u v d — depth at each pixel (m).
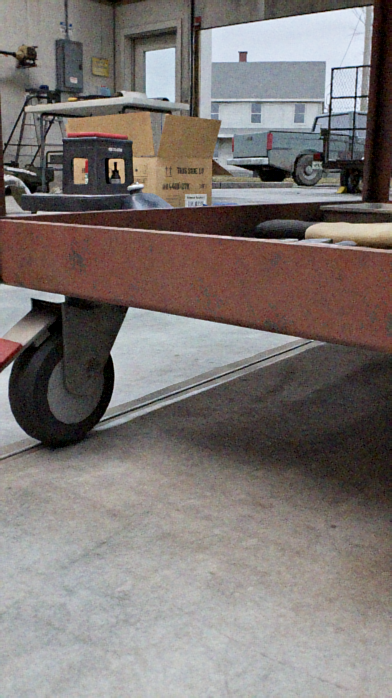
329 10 6.729
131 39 8.708
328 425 0.583
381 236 0.664
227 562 0.374
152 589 0.348
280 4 7.051
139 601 0.338
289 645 0.306
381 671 0.289
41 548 0.385
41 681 0.281
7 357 0.461
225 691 0.277
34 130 7.993
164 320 0.996
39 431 0.502
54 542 0.391
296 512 0.431
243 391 0.673
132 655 0.298
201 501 0.444
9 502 0.438
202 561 0.374
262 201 5.837
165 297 0.389
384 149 1.015
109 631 0.314
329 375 0.731
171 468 0.494
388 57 0.982
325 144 8.729
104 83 8.735
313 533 0.405
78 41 8.269
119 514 0.425
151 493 0.455
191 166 3.248
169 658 0.297
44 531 0.403
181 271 0.378
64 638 0.309
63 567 0.366
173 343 0.861
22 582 0.351
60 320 0.538
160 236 0.383
